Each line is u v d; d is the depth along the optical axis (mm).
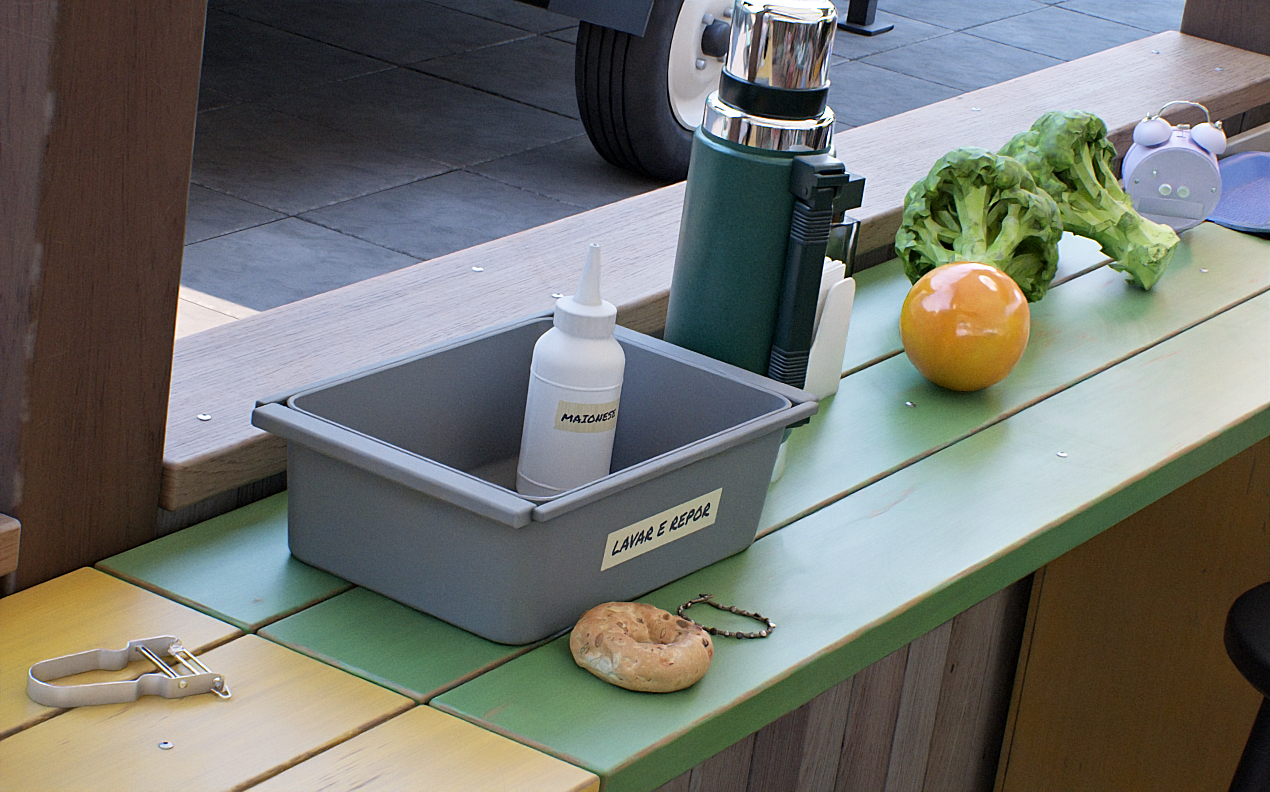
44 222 2028
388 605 2160
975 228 2832
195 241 5877
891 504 2449
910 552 2367
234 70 6941
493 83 7118
